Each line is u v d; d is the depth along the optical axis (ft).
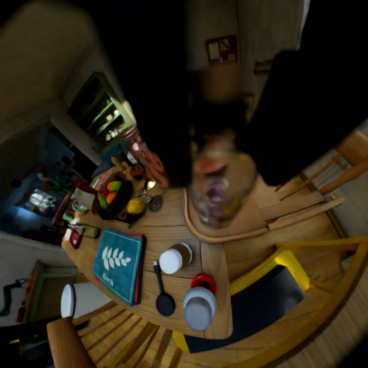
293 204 0.528
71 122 4.178
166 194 1.198
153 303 0.487
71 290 0.965
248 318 0.704
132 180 1.722
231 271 1.827
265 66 1.769
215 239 0.595
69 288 0.976
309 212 0.372
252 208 0.650
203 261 0.623
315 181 1.755
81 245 1.157
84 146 5.379
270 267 1.249
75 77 2.517
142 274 0.676
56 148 5.447
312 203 0.434
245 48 1.979
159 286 0.564
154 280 0.620
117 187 1.358
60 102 3.071
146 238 0.913
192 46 2.475
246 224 0.603
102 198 1.233
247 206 0.678
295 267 0.964
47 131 3.830
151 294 0.541
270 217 0.577
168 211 1.035
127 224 1.116
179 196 1.108
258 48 1.502
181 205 1.025
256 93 2.995
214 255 0.624
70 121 4.090
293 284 0.704
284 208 0.554
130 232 1.023
